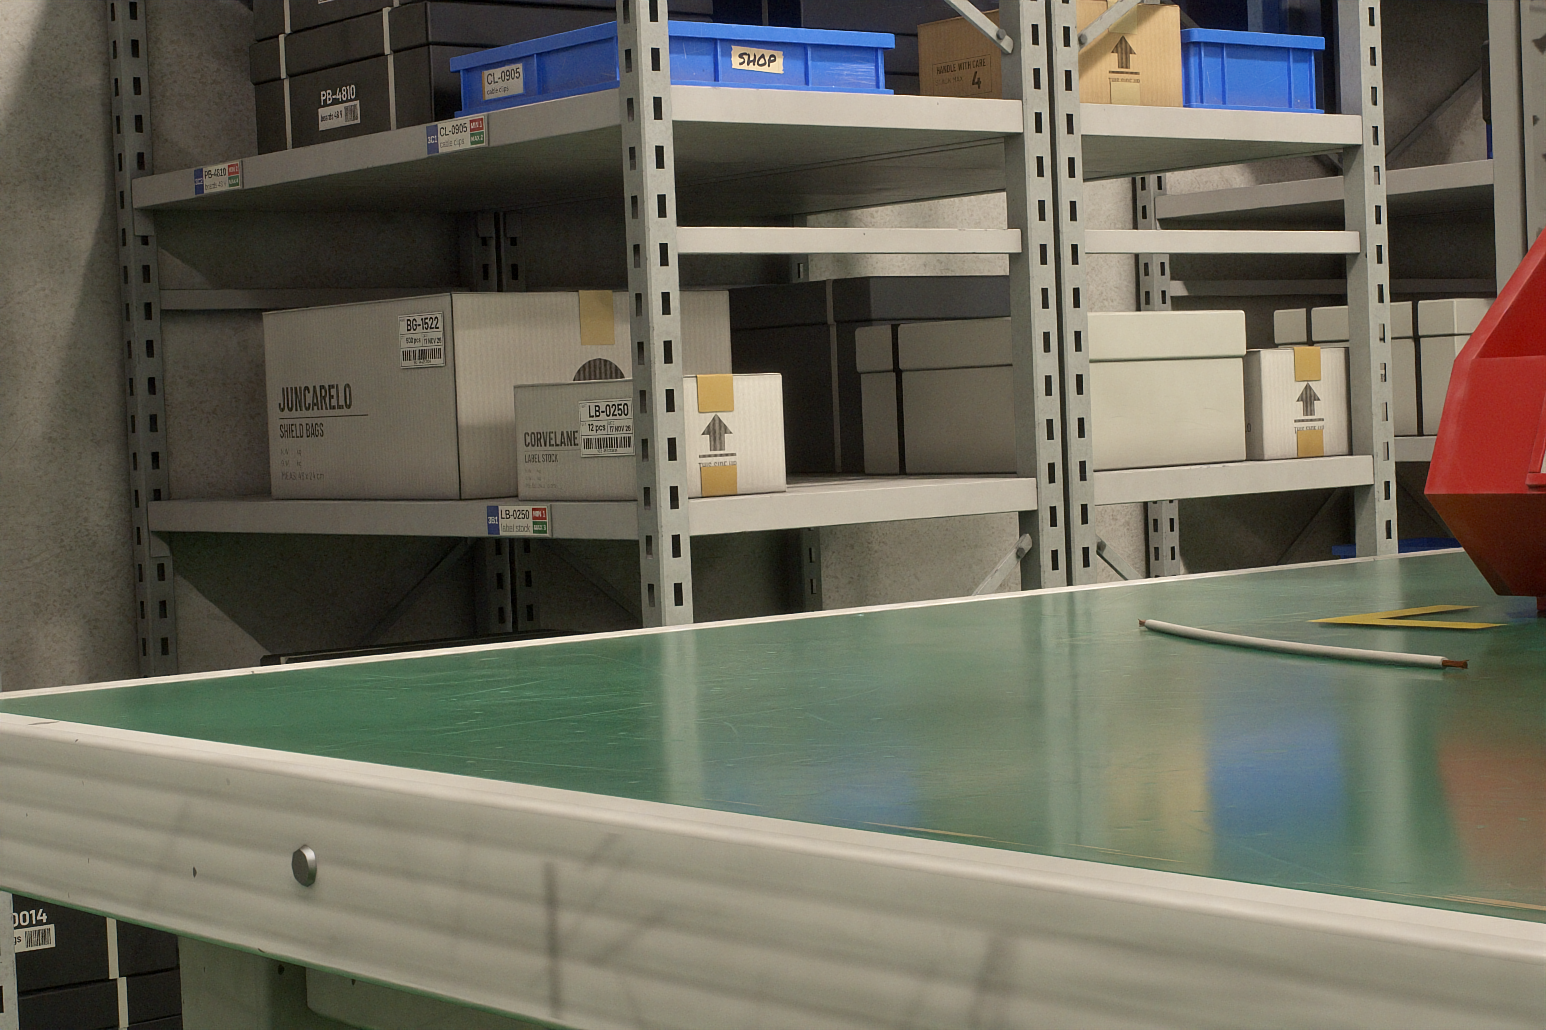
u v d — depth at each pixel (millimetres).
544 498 3198
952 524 4897
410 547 4237
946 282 3931
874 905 372
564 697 590
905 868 367
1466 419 687
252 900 501
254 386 4077
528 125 3153
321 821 481
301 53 3636
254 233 4076
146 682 663
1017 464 3365
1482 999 298
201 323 4026
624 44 3003
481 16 3446
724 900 397
